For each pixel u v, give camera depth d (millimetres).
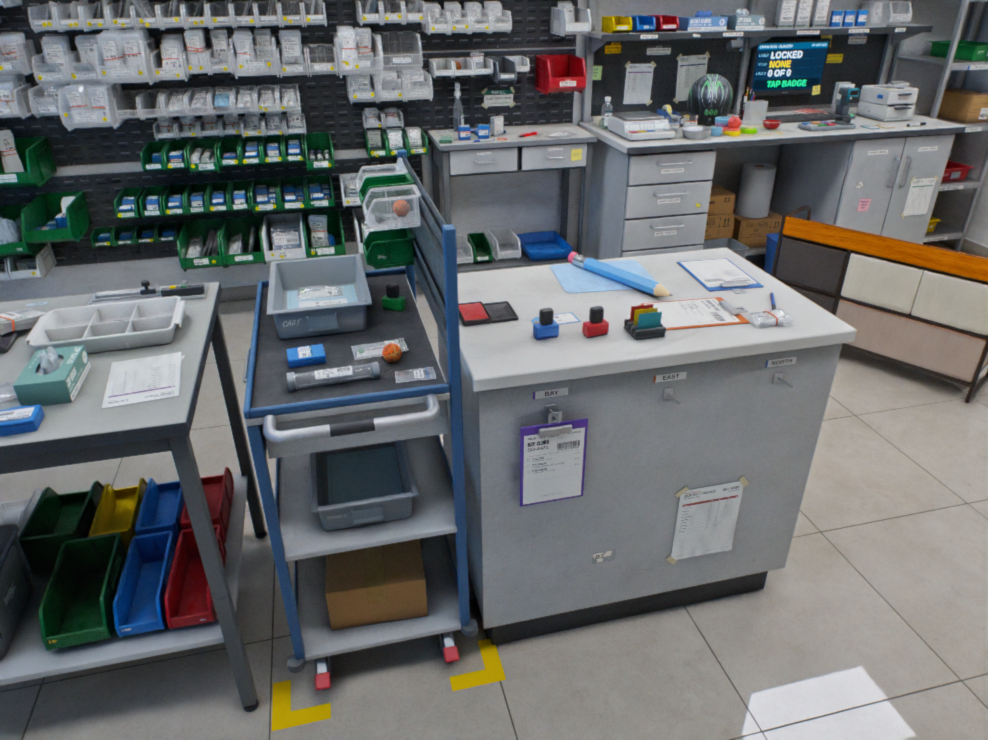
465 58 3900
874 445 2905
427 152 3835
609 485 1825
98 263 3963
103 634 1708
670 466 1845
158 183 3840
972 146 4735
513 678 1955
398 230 2004
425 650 2038
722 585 2176
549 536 1858
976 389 3237
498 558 1851
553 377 1600
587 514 1854
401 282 2118
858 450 2875
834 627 2100
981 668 1973
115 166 3755
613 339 1716
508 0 3823
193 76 3642
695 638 2068
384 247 1924
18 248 3481
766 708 1870
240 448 2265
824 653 2020
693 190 3843
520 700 1896
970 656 2008
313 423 1545
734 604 2179
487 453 1681
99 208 3827
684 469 1862
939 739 1792
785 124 4118
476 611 2161
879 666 1981
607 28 3867
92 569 1919
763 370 1767
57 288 3973
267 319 1896
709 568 2077
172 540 1942
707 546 2025
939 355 3200
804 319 1807
